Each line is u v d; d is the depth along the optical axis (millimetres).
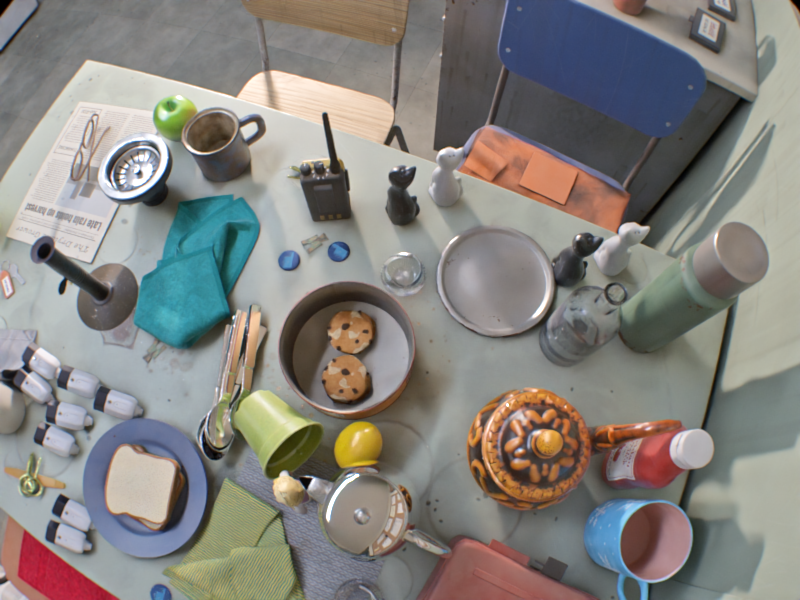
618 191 1111
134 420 678
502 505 666
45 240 592
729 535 528
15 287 760
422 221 789
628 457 596
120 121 851
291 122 846
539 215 792
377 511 477
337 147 829
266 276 763
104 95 877
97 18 1941
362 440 626
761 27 911
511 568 564
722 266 477
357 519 452
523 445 564
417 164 819
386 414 703
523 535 653
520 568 564
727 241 485
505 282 752
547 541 650
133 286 755
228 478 663
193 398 708
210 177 800
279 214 793
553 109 1242
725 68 902
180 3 1938
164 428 677
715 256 483
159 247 778
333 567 639
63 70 1847
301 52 1825
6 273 762
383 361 721
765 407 570
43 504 656
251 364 704
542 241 779
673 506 549
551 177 1115
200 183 812
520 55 977
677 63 818
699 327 738
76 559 633
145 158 751
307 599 626
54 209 798
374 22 998
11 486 661
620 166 1321
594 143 1287
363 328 720
